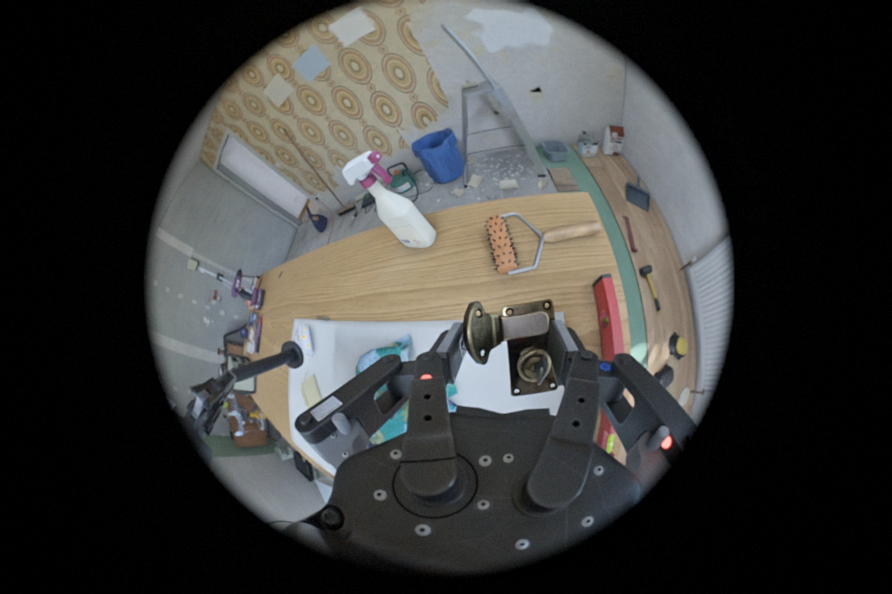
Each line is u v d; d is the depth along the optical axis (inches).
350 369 16.82
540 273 13.33
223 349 52.12
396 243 19.89
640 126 20.94
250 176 67.88
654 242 28.85
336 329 19.27
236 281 26.63
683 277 21.68
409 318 16.28
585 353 2.37
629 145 31.77
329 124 46.19
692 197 12.69
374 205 75.49
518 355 4.45
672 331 20.94
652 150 21.55
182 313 29.99
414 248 18.68
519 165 54.47
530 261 13.94
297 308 24.28
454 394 12.45
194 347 34.05
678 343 17.68
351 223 77.88
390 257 19.53
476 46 22.46
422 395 2.13
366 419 2.43
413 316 16.20
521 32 14.36
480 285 14.90
